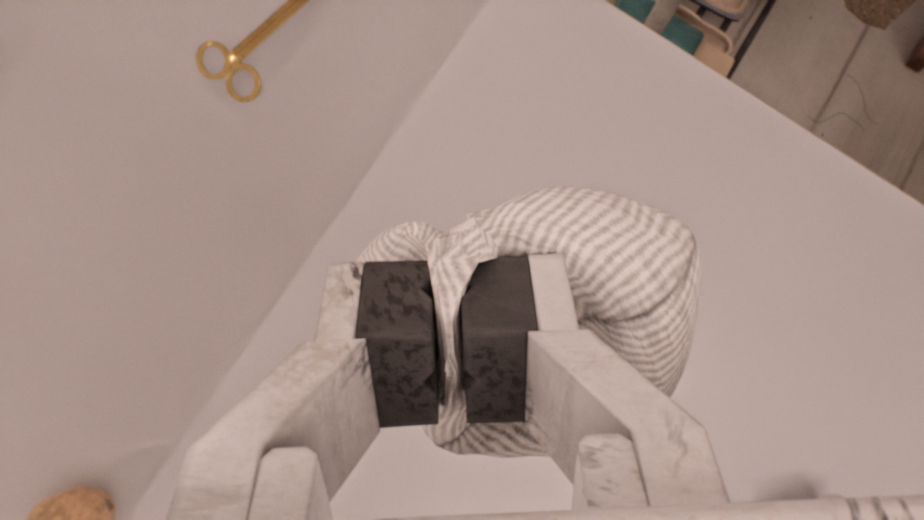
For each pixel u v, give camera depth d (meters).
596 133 0.614
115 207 0.555
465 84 0.612
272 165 0.576
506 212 0.106
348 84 0.600
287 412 0.083
